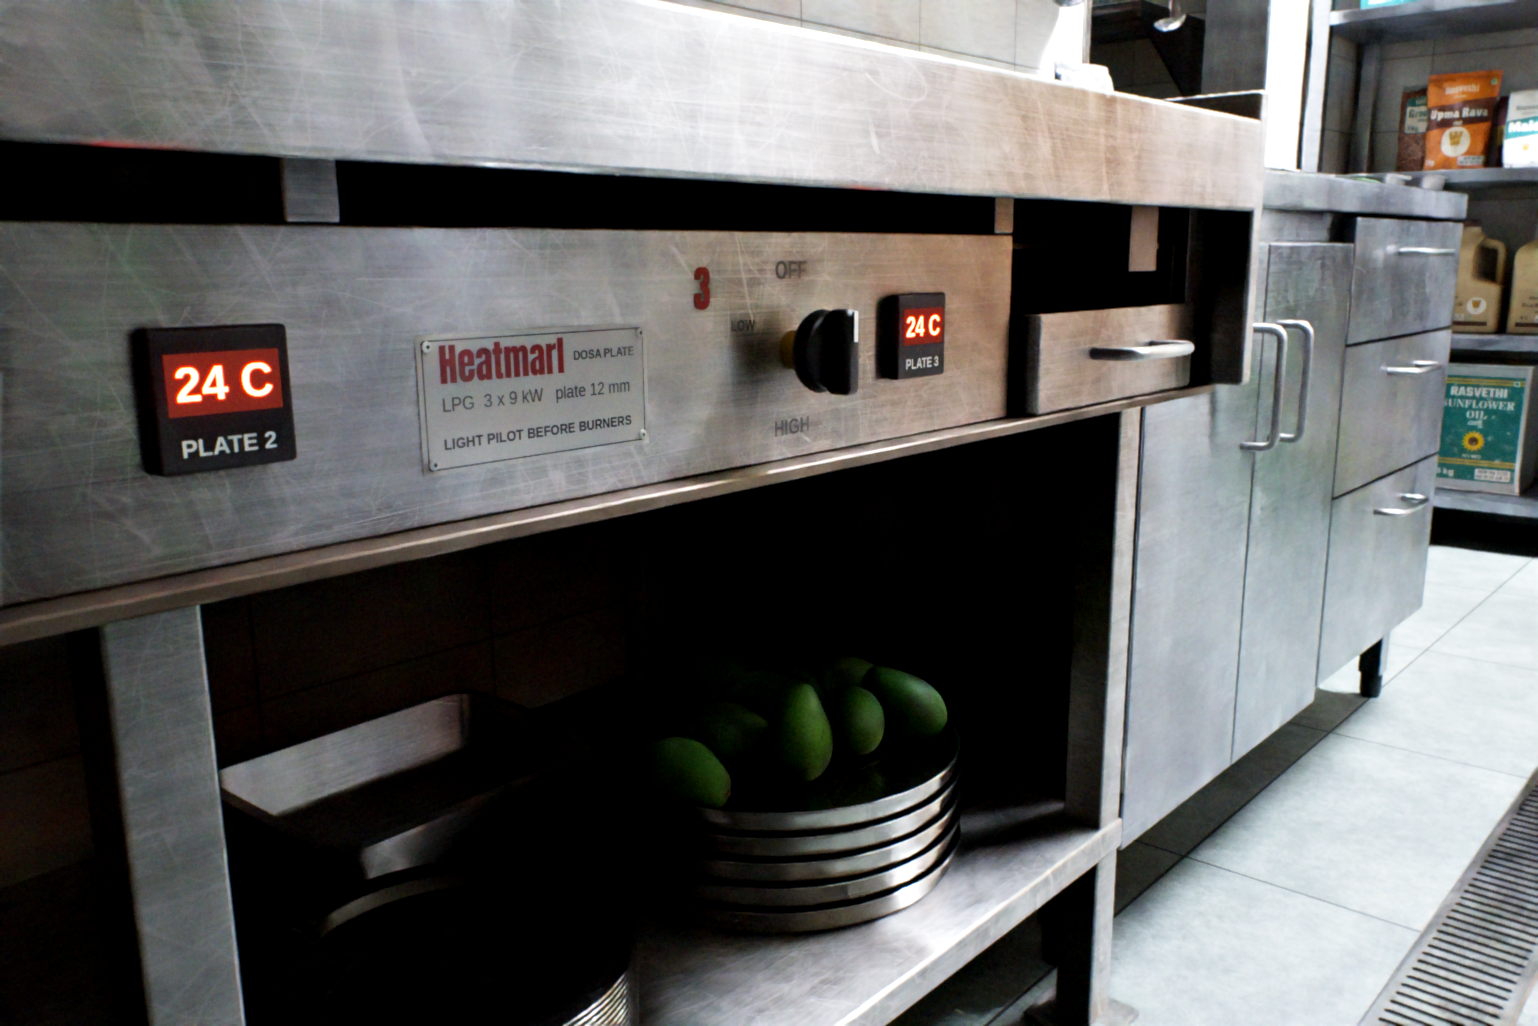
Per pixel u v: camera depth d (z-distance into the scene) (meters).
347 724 1.296
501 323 0.544
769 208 1.387
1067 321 0.891
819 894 1.003
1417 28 3.273
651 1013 0.904
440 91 0.451
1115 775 1.196
